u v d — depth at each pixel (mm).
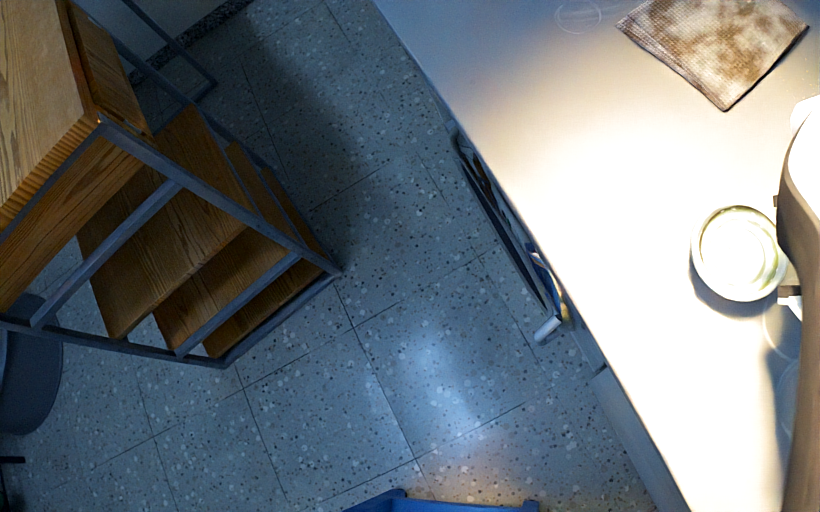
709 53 495
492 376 1341
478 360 1364
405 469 1329
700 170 471
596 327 460
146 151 791
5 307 848
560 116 532
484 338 1377
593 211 492
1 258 766
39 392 1688
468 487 1269
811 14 477
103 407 1677
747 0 478
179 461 1525
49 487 1653
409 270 1497
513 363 1335
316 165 1701
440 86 586
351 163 1663
